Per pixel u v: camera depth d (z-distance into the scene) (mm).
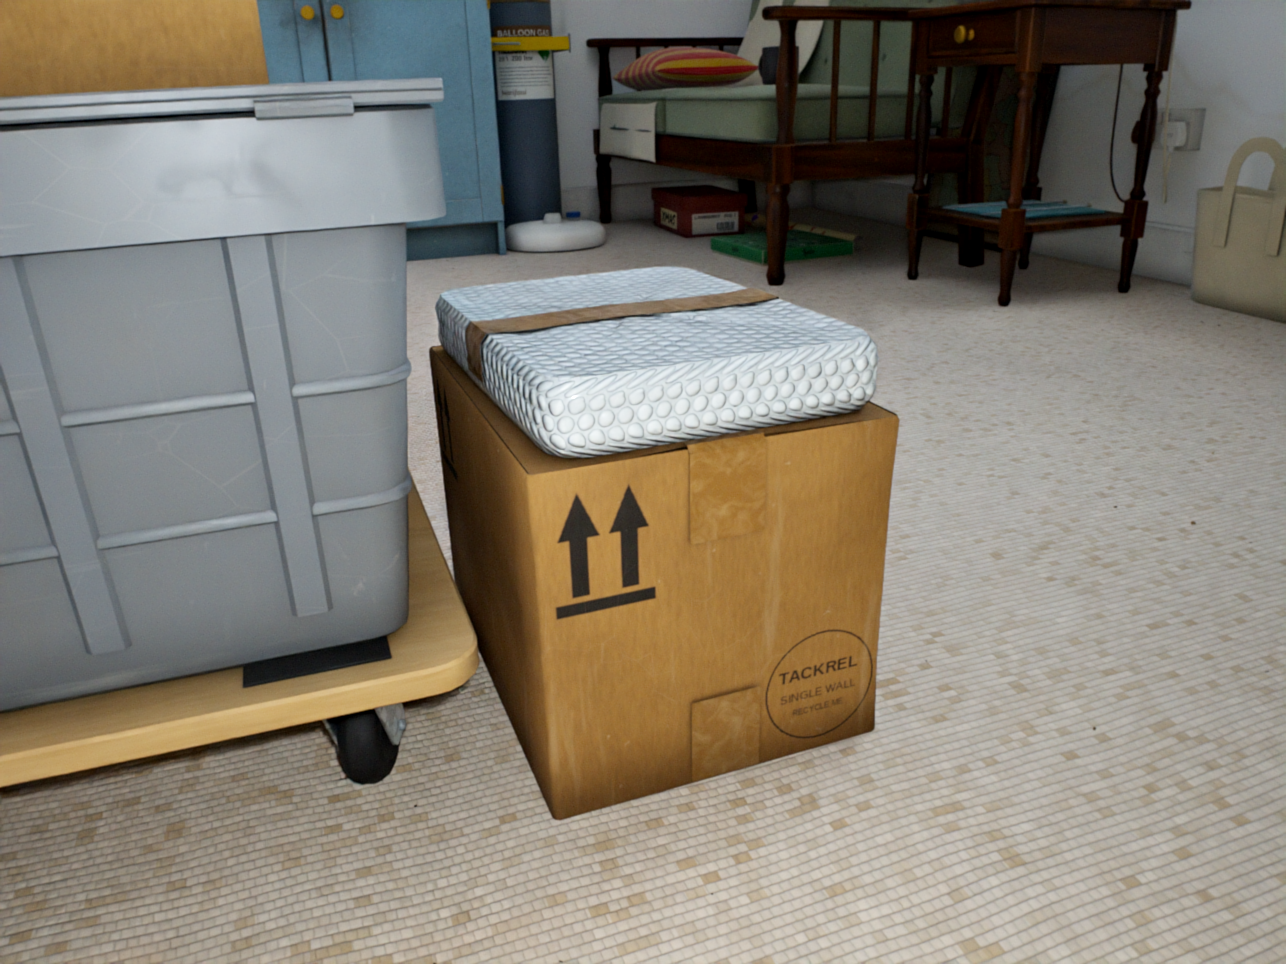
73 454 450
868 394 585
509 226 2787
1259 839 563
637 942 512
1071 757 640
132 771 653
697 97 2338
